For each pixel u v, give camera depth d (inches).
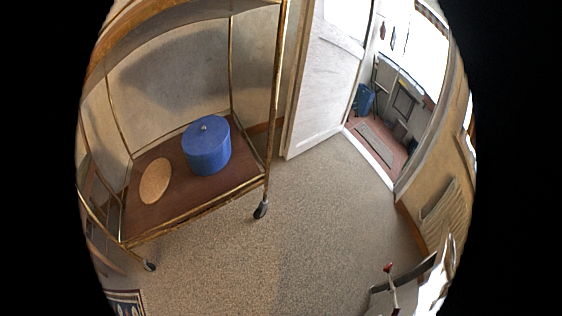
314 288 16.54
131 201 9.97
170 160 16.48
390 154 45.17
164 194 12.95
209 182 15.79
